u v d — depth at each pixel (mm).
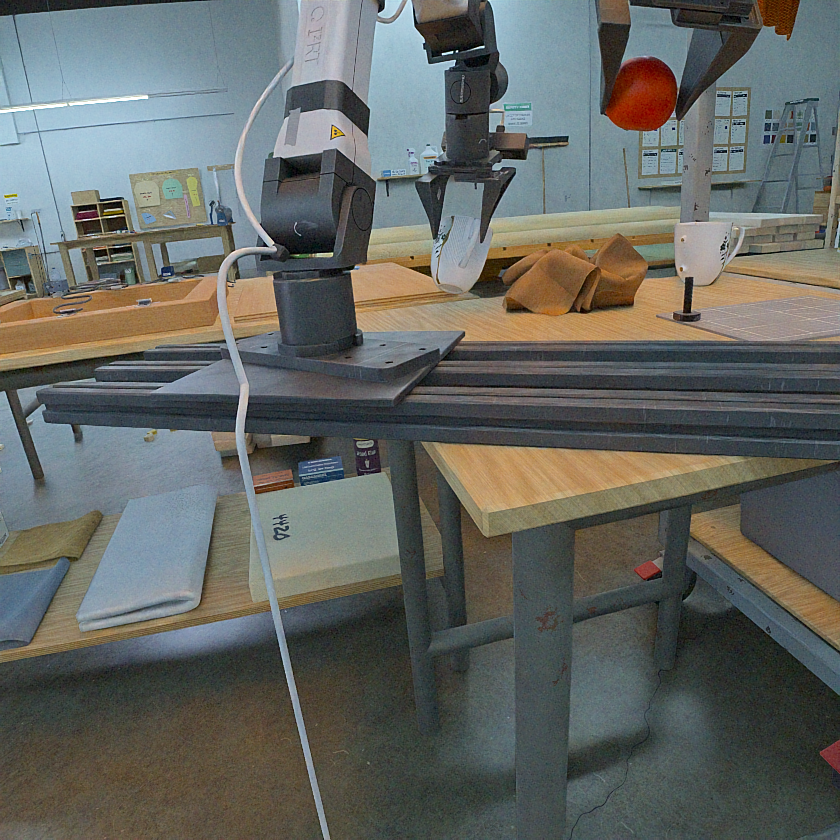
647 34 6395
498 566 1616
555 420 365
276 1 8475
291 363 465
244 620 1483
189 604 1137
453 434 389
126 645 1420
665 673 1204
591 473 336
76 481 2392
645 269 773
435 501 1994
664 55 6515
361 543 1245
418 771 1042
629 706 1135
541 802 464
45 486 2368
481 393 393
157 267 10917
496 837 916
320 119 438
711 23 370
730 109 6896
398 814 967
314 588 1179
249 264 11289
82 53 9505
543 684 419
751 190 7328
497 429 379
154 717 1201
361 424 409
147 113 10043
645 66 424
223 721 1181
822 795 916
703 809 922
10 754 1124
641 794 960
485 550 1694
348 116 448
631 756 1030
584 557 1620
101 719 1202
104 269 10709
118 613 1108
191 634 1445
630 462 345
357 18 453
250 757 1095
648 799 950
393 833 936
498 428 379
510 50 6134
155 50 9751
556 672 415
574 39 6241
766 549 1215
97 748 1132
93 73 9643
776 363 436
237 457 2496
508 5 5978
